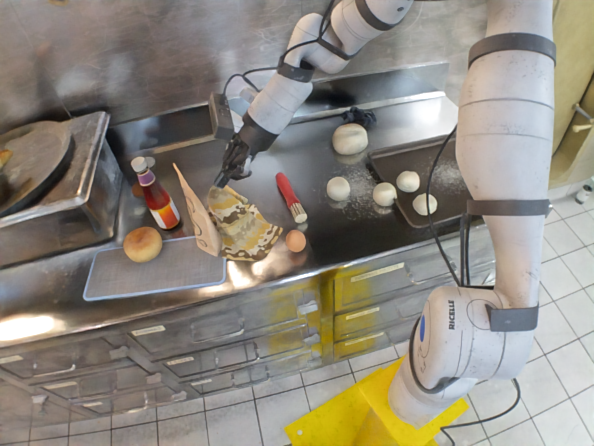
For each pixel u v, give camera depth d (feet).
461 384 1.242
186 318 2.650
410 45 3.470
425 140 3.288
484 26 3.463
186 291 2.470
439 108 3.756
